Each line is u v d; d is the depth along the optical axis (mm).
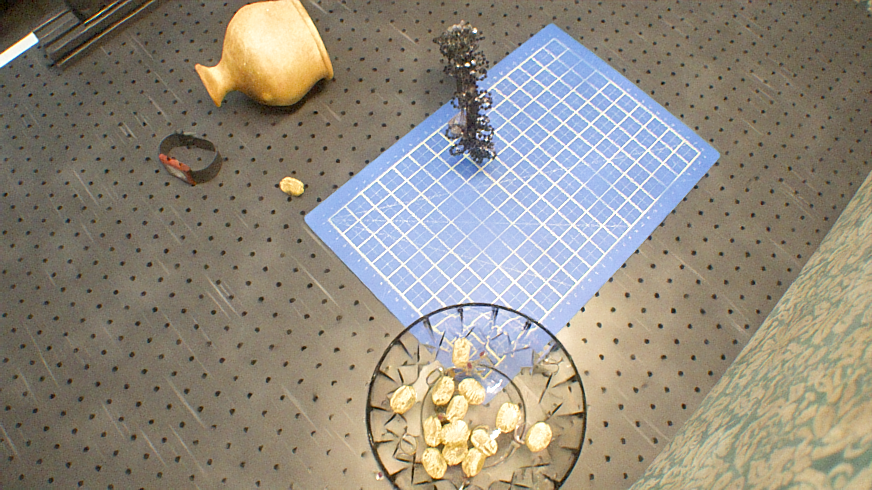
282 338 634
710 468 431
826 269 574
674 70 783
